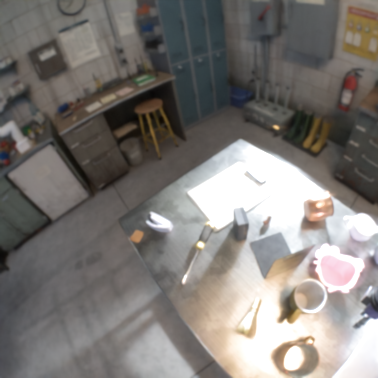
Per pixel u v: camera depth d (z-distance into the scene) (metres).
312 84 1.980
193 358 1.043
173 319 1.235
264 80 2.421
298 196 0.737
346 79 1.526
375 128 1.163
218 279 0.583
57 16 1.273
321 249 0.529
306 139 2.170
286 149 2.199
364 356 0.323
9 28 1.023
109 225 1.842
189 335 1.151
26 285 1.462
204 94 2.511
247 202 0.750
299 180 0.787
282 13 1.671
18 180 1.441
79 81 1.838
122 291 1.405
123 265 1.554
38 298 1.375
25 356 0.987
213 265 0.616
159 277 0.610
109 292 1.405
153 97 2.536
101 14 1.533
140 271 1.506
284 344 0.424
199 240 0.654
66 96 1.835
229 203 0.759
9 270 1.578
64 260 1.630
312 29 1.439
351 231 0.560
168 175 2.176
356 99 1.637
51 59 1.452
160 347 1.109
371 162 1.300
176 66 2.032
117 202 2.024
